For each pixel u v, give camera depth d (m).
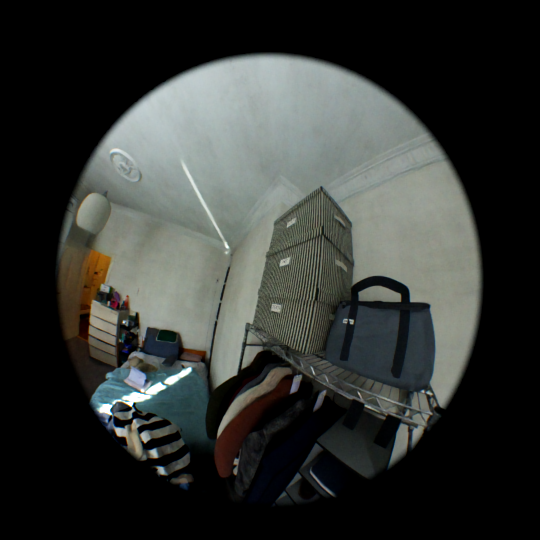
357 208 0.724
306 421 0.283
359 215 0.704
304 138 0.525
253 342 0.844
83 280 0.858
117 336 1.108
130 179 0.754
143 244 1.742
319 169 0.729
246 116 0.422
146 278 1.785
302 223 0.613
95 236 1.004
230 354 1.138
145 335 1.555
